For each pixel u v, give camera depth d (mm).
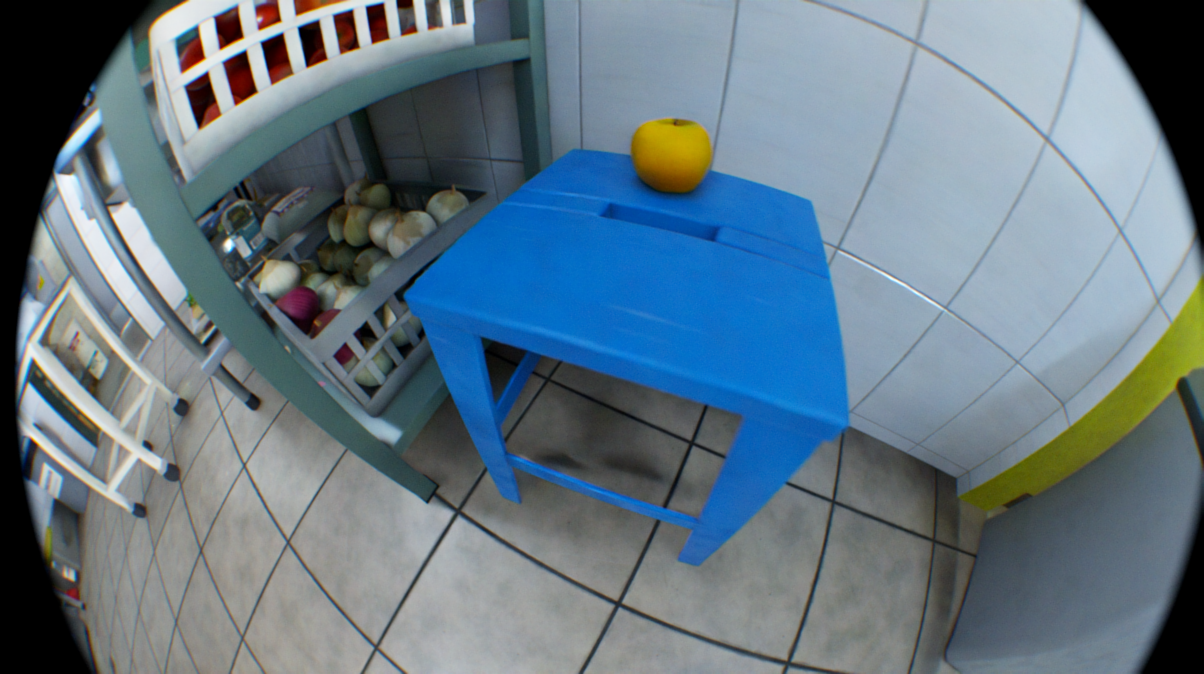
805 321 187
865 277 388
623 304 187
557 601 440
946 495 512
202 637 212
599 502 532
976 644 247
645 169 249
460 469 552
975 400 391
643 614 433
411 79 204
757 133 323
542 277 200
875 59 179
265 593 349
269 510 450
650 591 453
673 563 478
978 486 446
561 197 262
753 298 195
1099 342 143
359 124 495
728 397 164
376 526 477
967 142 177
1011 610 219
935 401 449
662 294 193
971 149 179
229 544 378
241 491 456
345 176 608
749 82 277
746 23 218
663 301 190
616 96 357
